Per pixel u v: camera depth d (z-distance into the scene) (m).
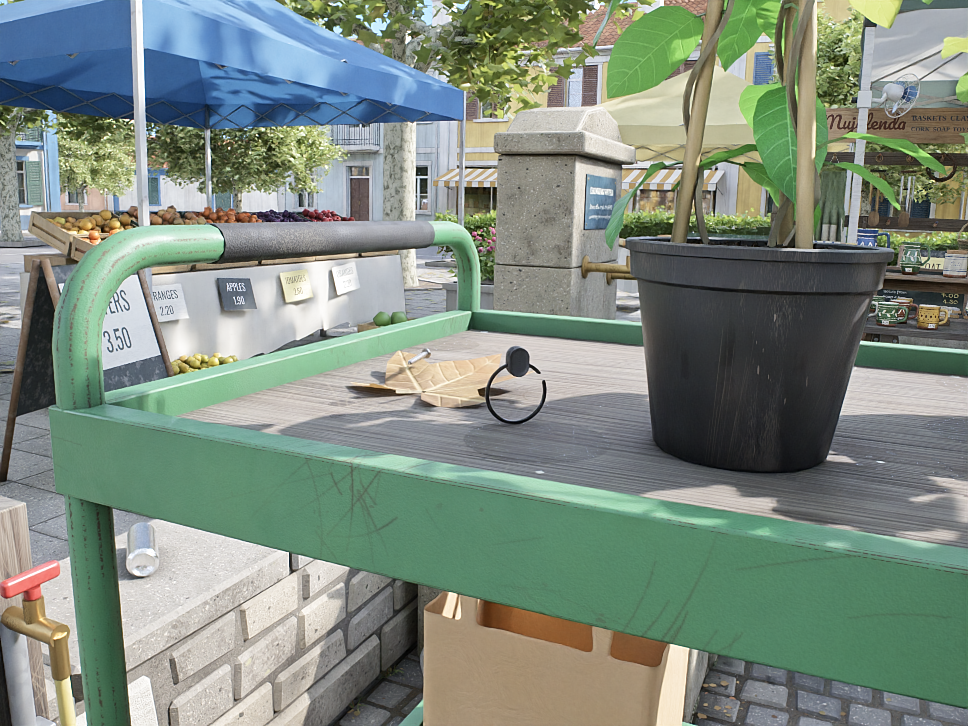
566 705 0.647
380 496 0.332
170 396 0.466
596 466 0.399
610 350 0.731
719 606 0.279
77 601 0.429
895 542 0.264
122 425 0.390
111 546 0.432
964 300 4.995
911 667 0.256
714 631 0.282
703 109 0.407
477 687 0.681
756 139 0.400
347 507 0.340
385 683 2.005
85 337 0.404
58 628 0.844
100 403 0.417
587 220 2.342
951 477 0.392
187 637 1.394
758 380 0.376
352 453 0.348
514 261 2.335
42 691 0.944
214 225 0.490
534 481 0.318
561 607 0.305
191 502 0.379
